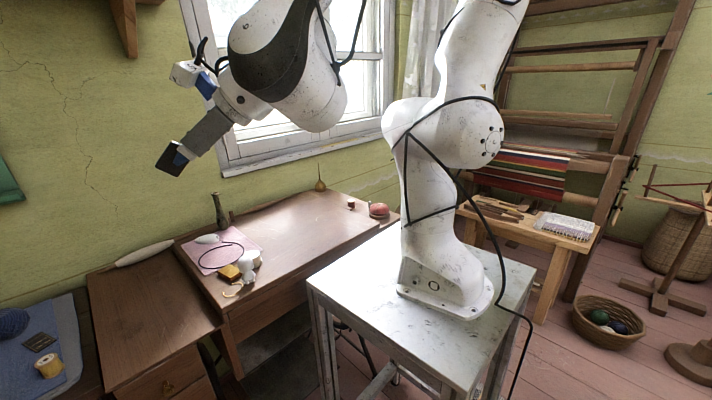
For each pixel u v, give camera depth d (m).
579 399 1.136
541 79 2.141
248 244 0.814
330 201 1.126
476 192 2.733
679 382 1.181
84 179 0.750
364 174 1.523
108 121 0.750
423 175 0.551
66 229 0.754
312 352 1.244
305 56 0.306
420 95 1.668
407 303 0.585
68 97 0.688
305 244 0.809
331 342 0.746
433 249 0.564
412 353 0.481
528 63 2.166
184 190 0.927
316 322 0.715
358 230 0.870
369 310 0.572
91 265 0.813
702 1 1.529
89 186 0.761
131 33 0.668
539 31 2.058
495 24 0.439
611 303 1.444
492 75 0.458
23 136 0.656
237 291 0.640
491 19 0.437
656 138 1.814
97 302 0.681
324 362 0.753
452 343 0.495
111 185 0.793
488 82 0.450
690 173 1.759
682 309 1.522
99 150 0.754
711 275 1.758
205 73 0.440
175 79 0.392
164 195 0.891
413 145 0.507
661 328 1.423
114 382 0.496
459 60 0.450
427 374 0.474
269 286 0.667
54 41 0.647
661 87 1.656
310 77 0.327
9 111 0.631
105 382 0.496
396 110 0.541
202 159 0.938
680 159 1.770
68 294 0.752
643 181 1.922
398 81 1.499
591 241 1.226
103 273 0.785
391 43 1.426
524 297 0.653
